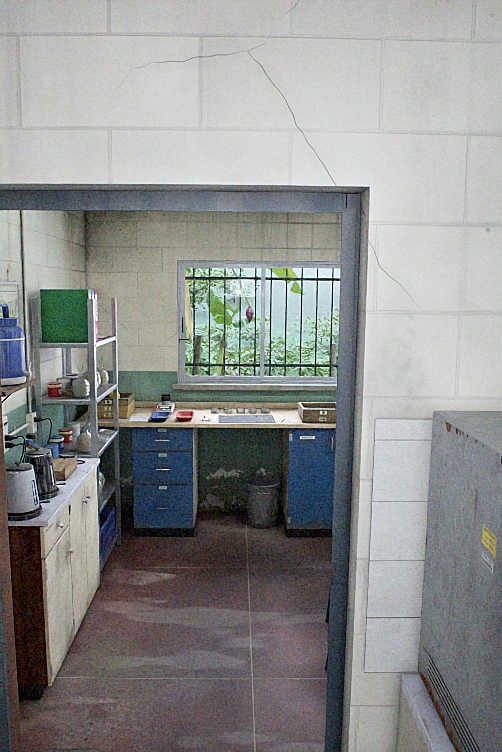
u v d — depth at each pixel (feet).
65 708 8.670
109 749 7.884
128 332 16.043
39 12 4.211
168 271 15.842
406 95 4.317
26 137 4.326
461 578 3.852
